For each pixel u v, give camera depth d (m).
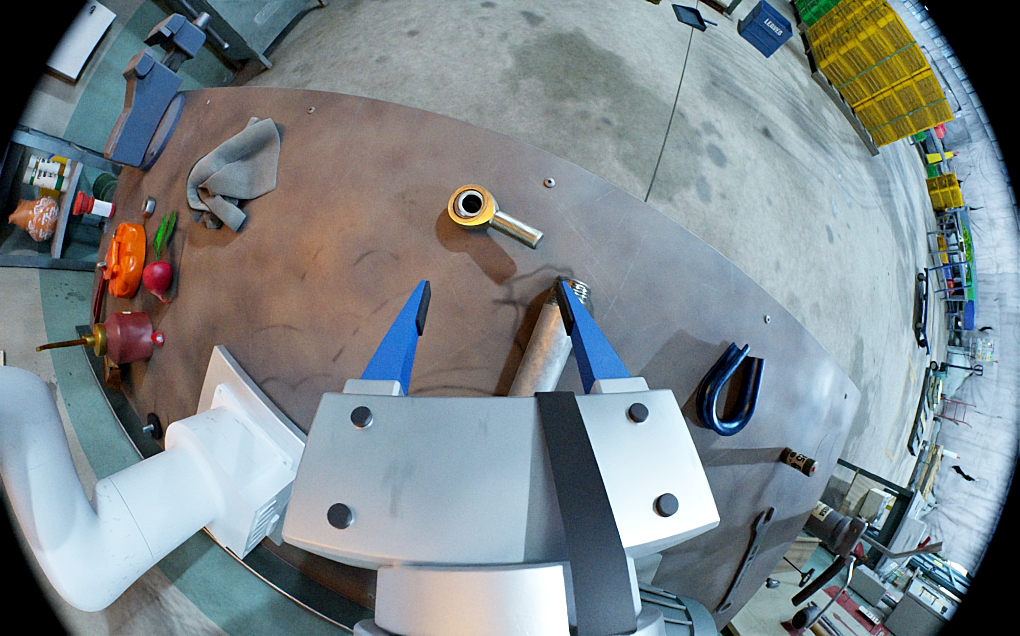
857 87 0.727
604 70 1.096
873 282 1.179
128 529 0.062
